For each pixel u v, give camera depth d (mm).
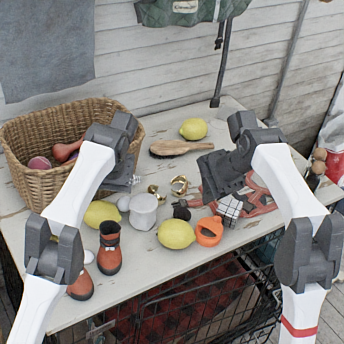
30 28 1040
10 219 1162
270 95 1926
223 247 1174
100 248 1068
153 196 1180
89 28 1119
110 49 1343
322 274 748
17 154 1260
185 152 1452
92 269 1077
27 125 1237
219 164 1011
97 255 1080
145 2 1205
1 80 1082
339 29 1912
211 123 1591
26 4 996
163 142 1425
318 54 1933
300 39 1808
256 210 1284
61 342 1551
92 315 1011
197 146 1431
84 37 1123
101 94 1426
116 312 1643
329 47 1951
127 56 1396
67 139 1349
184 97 1649
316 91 2108
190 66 1566
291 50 1781
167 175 1359
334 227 724
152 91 1542
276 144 857
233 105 1696
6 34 1013
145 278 1075
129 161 1073
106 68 1377
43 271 797
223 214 1187
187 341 1578
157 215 1232
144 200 1163
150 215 1153
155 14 1184
